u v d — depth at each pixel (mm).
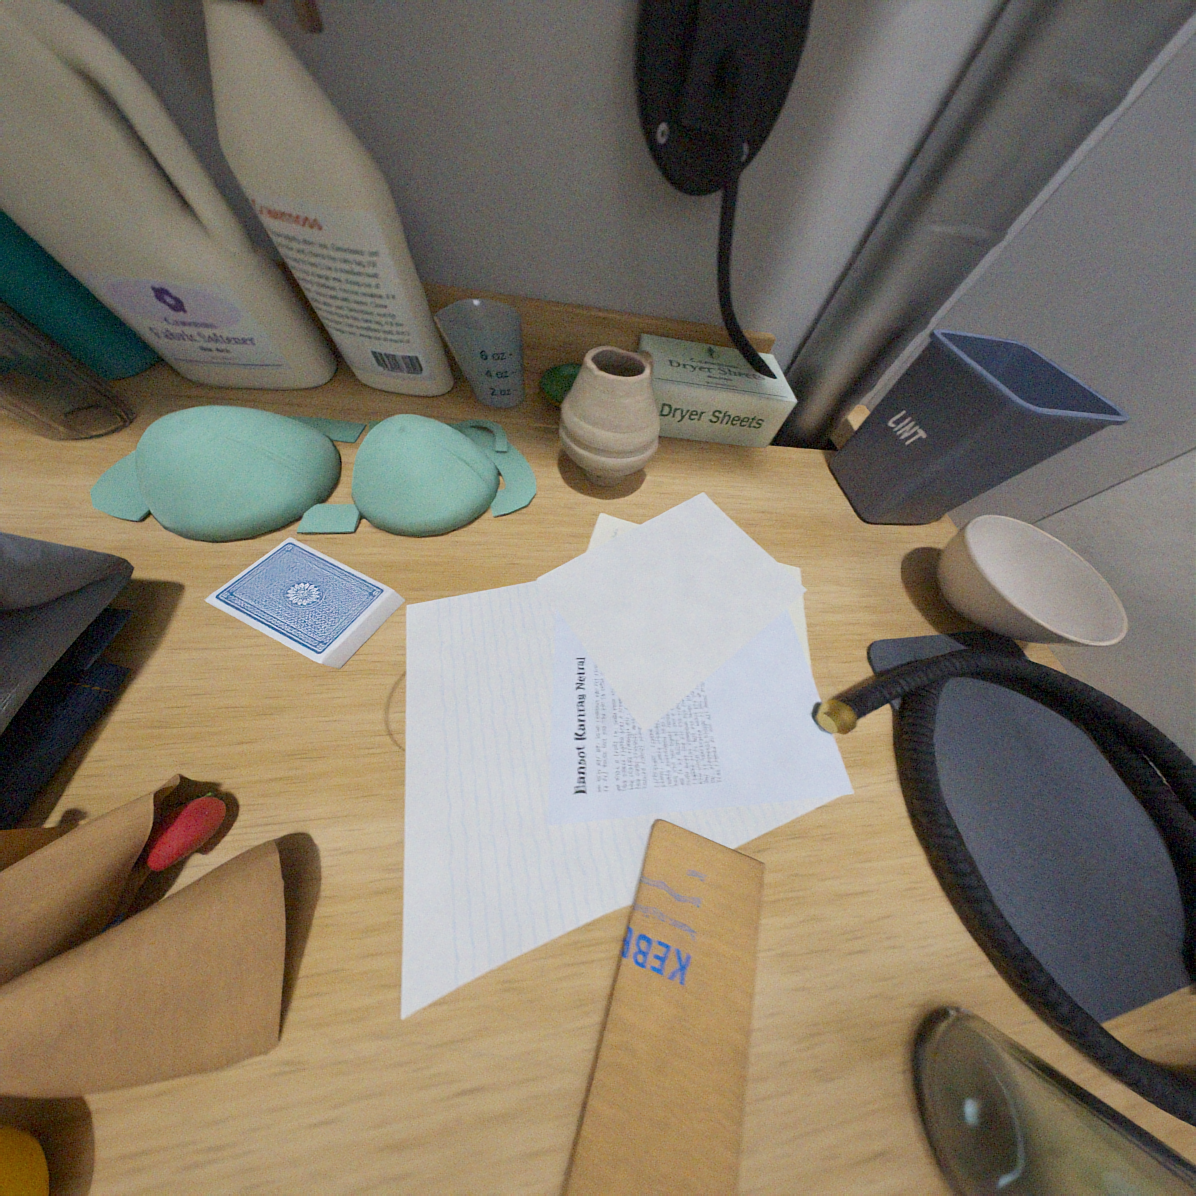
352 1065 124
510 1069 129
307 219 212
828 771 201
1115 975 169
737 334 310
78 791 150
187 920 108
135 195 203
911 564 309
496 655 208
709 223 284
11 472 223
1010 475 270
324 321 272
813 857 179
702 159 234
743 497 322
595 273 310
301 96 179
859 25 207
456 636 210
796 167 259
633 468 259
